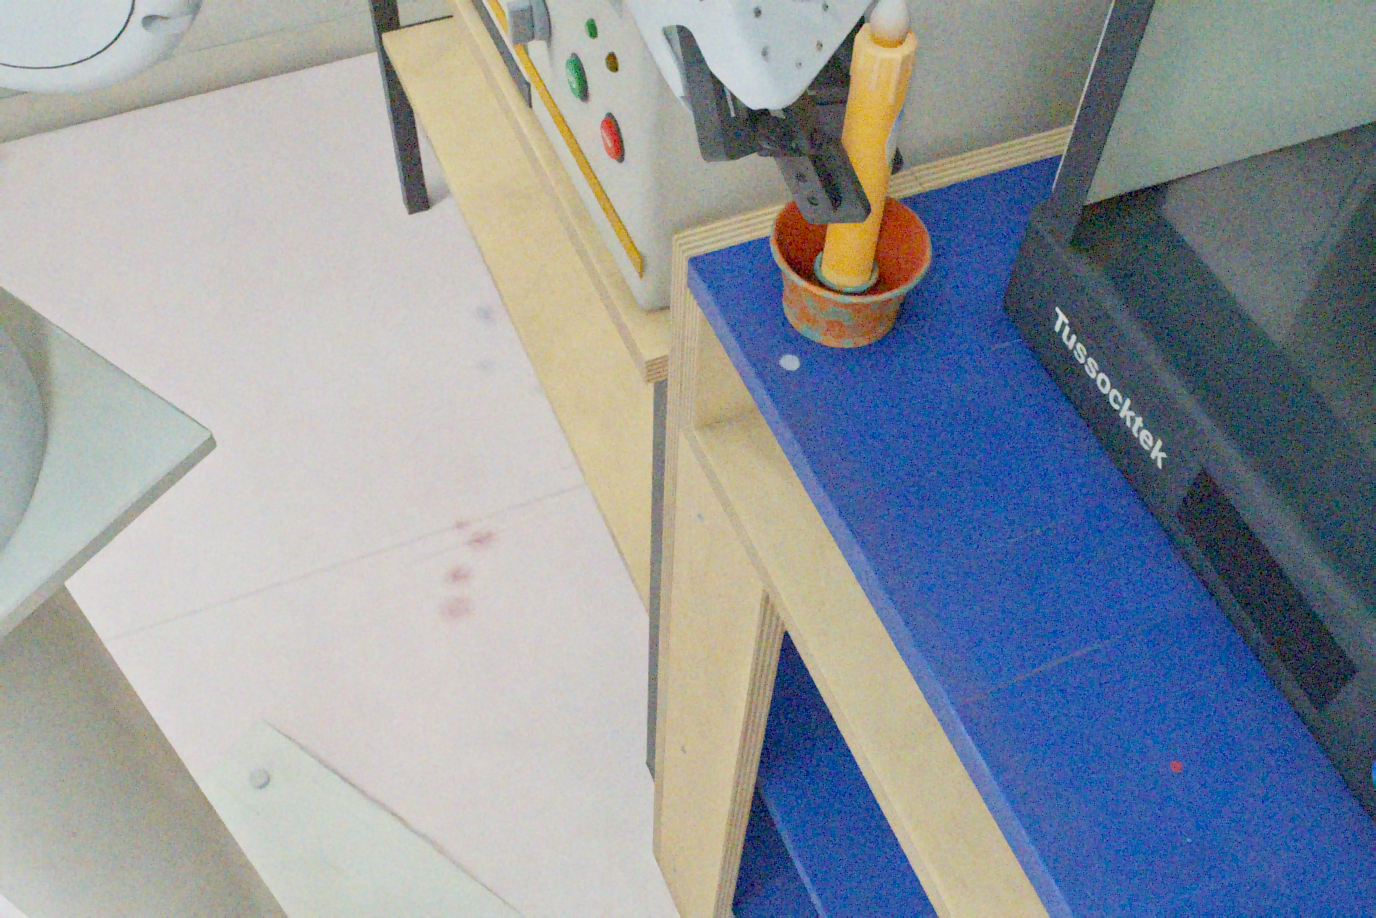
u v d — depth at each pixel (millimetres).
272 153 1905
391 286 1763
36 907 768
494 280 1378
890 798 603
